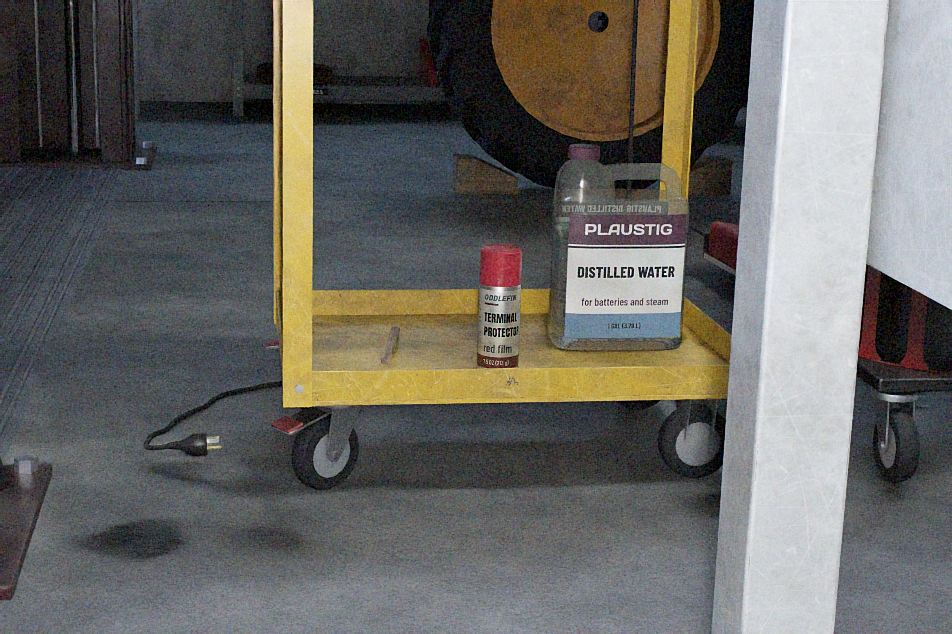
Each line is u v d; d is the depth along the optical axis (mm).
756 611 793
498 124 4249
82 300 3018
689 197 4405
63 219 3797
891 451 2108
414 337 2275
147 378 2515
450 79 4272
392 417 2350
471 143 5396
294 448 2001
